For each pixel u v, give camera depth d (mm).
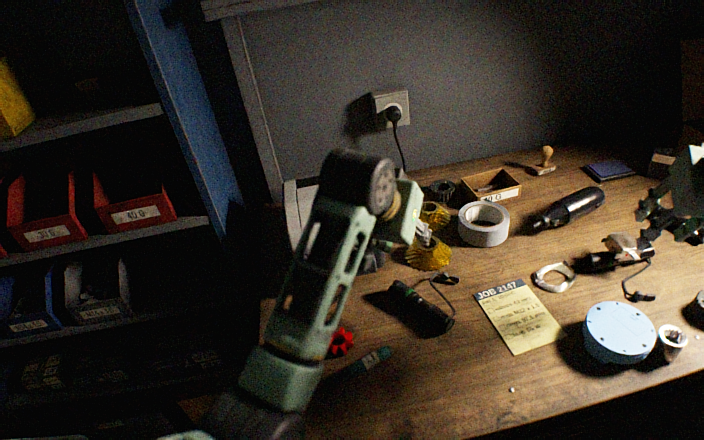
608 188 984
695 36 1047
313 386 450
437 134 1121
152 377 1175
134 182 1000
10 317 968
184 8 842
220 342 1178
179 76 758
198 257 1143
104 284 1019
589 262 795
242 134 1035
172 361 1132
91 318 978
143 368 1204
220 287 1036
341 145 1097
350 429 612
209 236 1183
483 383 640
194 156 765
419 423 605
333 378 658
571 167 1075
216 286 1041
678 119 1212
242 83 916
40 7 771
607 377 614
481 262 849
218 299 1004
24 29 789
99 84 819
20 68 721
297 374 414
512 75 1049
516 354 669
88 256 1080
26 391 1178
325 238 455
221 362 1172
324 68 968
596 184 1003
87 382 1152
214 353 1143
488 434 582
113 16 809
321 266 449
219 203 878
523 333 699
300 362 427
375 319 770
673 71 1106
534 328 703
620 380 606
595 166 1040
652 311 693
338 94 1012
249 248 1089
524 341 686
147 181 999
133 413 1496
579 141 1174
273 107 1006
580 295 746
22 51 732
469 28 960
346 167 455
